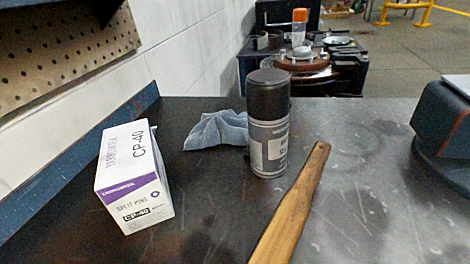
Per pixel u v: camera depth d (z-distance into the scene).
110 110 0.493
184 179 0.356
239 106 0.536
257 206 0.300
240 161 0.377
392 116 0.437
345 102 0.499
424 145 0.335
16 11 0.300
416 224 0.258
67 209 0.331
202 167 0.375
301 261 0.238
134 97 0.530
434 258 0.227
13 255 0.279
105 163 0.267
